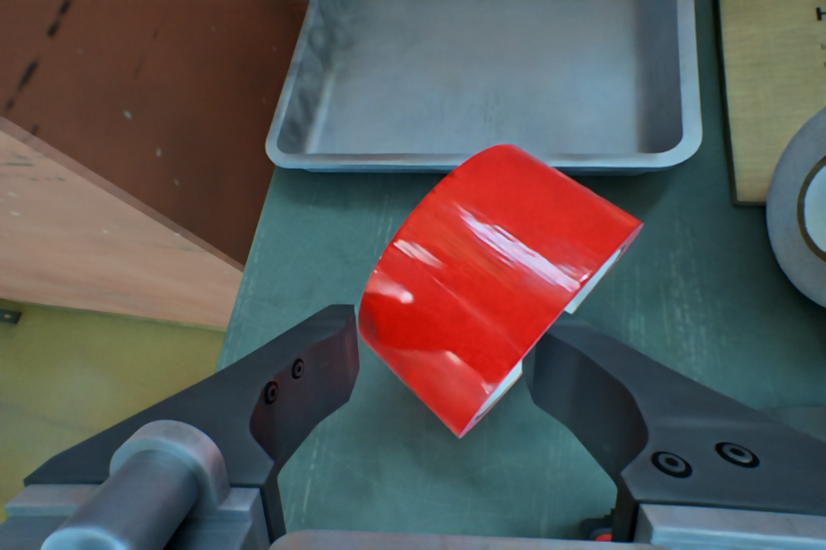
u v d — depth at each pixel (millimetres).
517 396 192
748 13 229
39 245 519
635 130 222
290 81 256
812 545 54
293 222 255
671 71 205
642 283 196
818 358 171
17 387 1262
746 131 206
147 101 337
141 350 1208
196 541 59
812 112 202
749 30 225
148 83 337
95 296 889
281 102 251
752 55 220
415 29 286
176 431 60
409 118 260
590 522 157
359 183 254
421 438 195
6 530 63
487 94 253
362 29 298
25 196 355
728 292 187
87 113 292
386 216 241
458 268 114
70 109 282
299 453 205
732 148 205
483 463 185
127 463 57
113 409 1160
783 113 205
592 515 170
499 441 187
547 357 113
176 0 358
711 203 202
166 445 58
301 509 196
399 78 274
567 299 103
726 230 196
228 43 423
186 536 59
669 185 210
